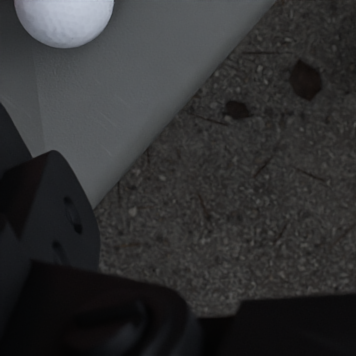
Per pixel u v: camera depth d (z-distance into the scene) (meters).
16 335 0.058
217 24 0.322
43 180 0.090
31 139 0.351
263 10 0.323
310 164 1.104
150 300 0.053
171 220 1.168
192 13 0.323
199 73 0.331
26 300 0.062
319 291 1.144
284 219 1.131
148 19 0.327
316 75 1.069
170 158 1.146
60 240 0.086
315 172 1.105
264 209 1.134
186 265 1.180
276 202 1.128
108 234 1.196
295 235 1.133
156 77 0.332
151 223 1.176
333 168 1.099
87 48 0.336
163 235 1.177
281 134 1.103
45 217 0.085
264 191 1.128
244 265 1.160
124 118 0.340
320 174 1.105
